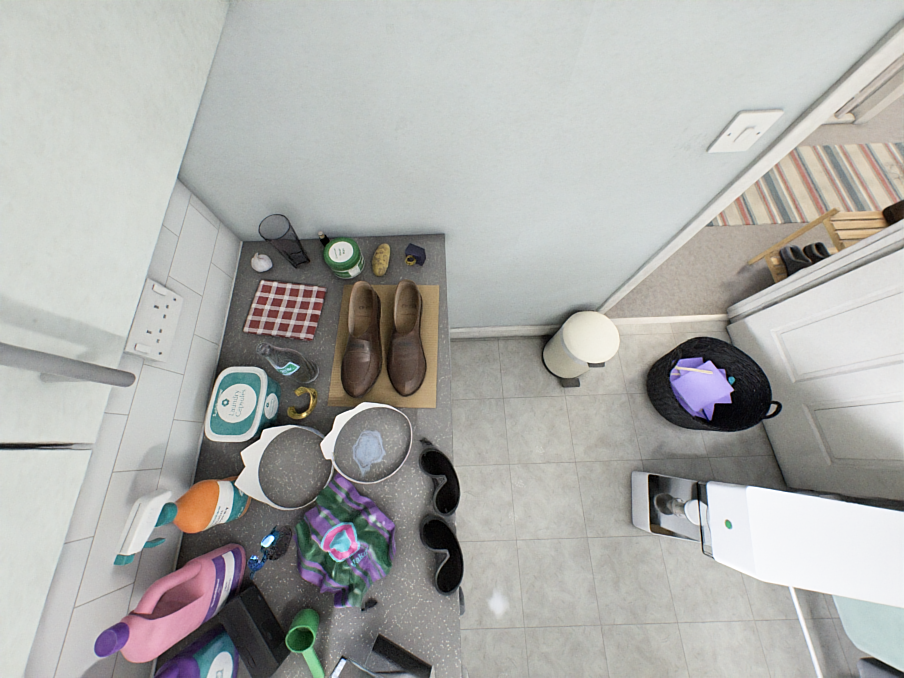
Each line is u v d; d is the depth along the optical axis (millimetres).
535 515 1496
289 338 827
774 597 1376
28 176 215
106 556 542
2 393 199
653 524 1350
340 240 859
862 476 1228
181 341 711
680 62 531
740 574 1406
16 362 175
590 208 855
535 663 1320
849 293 1228
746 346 1662
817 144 2199
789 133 648
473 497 1526
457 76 540
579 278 1217
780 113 611
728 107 606
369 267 899
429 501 703
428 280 882
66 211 236
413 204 820
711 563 1421
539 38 493
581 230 943
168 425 670
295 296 866
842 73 555
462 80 546
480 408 1661
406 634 627
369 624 633
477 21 471
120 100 279
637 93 576
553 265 1122
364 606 631
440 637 624
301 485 718
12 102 208
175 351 694
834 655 1310
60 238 232
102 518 538
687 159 716
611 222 913
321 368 806
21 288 209
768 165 726
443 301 860
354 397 760
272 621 621
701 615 1361
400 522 691
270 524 694
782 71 549
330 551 664
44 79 226
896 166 2118
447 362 805
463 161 701
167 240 685
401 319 816
